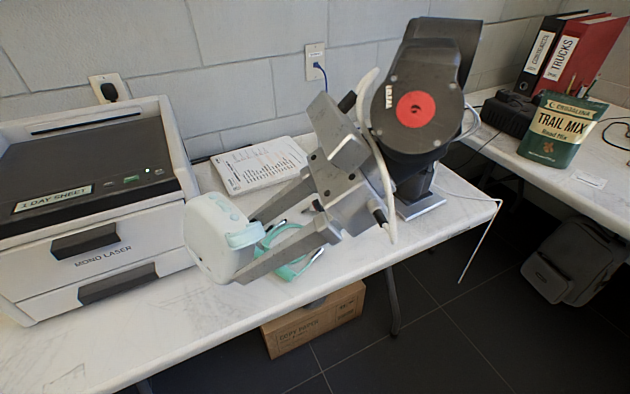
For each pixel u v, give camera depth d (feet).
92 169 1.826
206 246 0.958
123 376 1.636
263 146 3.327
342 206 0.803
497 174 6.210
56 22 2.176
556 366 3.841
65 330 1.825
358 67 3.522
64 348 1.744
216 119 3.128
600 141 3.421
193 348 1.760
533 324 4.260
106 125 2.344
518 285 4.739
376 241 2.332
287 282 2.062
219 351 4.032
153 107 2.418
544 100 2.874
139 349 1.735
